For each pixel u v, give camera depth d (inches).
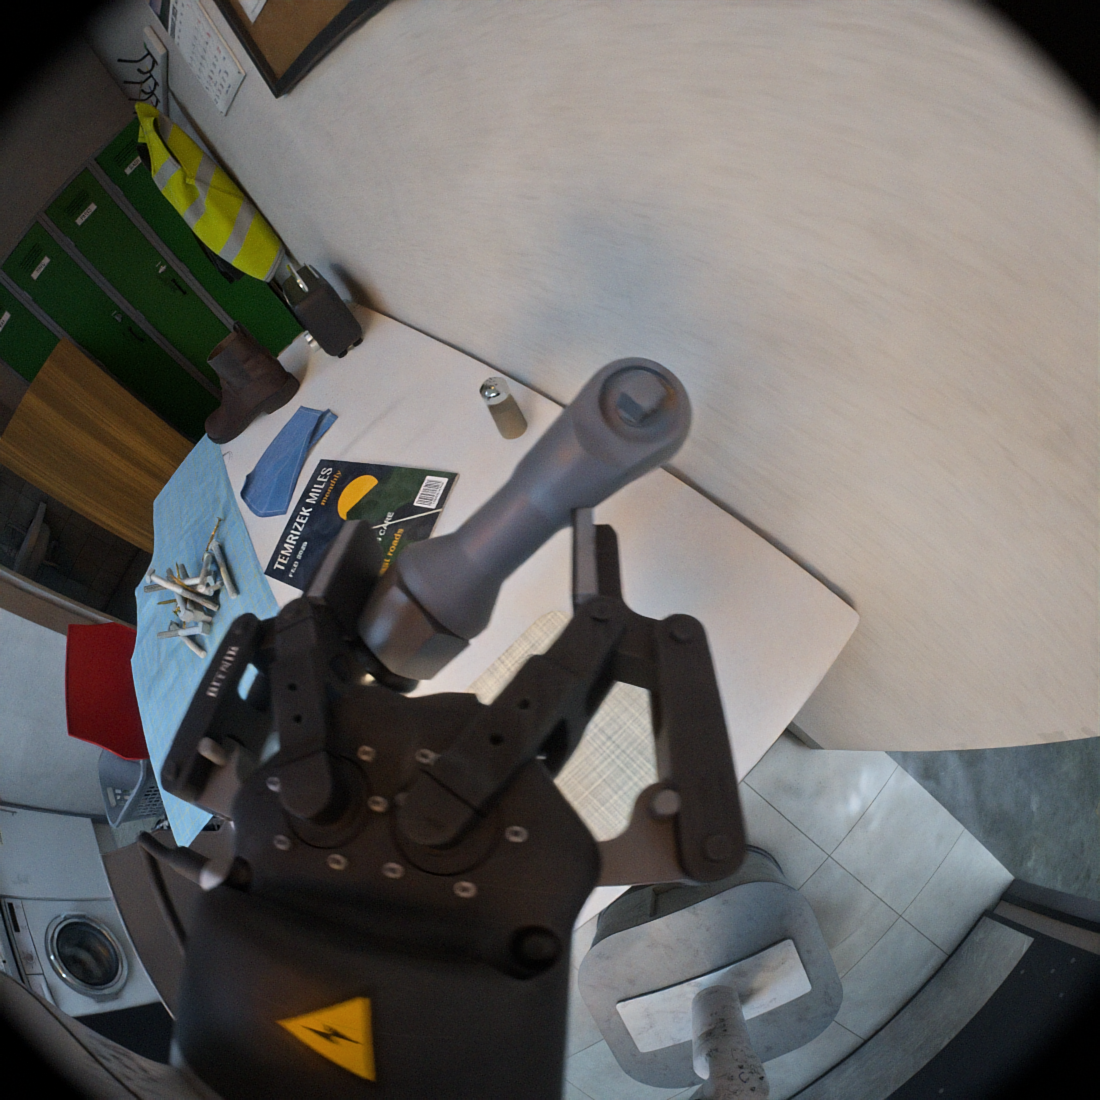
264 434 28.17
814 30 2.10
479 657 16.61
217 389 67.31
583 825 2.77
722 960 20.26
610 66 4.86
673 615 3.87
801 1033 14.95
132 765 51.75
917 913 22.65
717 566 15.54
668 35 3.58
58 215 22.22
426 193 13.13
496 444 20.72
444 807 2.54
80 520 65.45
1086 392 2.84
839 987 16.07
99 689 26.15
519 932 2.21
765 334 8.82
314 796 2.58
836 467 10.22
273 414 28.98
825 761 33.36
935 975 17.42
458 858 2.54
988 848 22.19
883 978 20.40
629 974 21.47
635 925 23.61
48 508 56.52
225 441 29.58
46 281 27.54
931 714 13.47
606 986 21.36
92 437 33.55
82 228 27.54
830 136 3.71
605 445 5.18
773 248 6.67
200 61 8.48
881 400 7.40
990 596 7.60
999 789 24.44
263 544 23.00
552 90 6.15
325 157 14.50
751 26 2.64
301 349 32.45
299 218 25.21
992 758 26.25
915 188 3.36
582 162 7.89
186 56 8.01
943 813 26.41
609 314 12.85
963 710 11.19
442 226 14.70
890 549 10.40
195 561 24.87
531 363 20.31
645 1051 17.49
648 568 16.25
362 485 21.96
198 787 2.99
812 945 18.69
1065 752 21.56
